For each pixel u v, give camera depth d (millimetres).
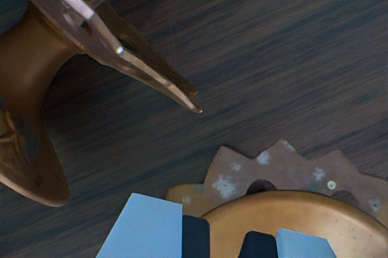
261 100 286
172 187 249
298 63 285
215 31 284
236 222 213
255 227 215
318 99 286
